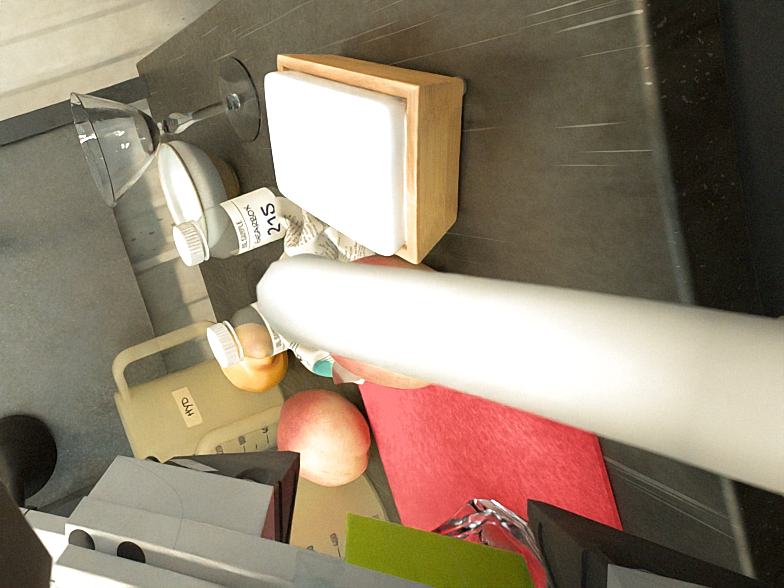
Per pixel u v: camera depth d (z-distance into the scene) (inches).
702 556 11.14
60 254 32.98
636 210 9.74
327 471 19.98
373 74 12.08
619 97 9.38
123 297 34.09
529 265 11.97
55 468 34.52
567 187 10.64
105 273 33.67
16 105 33.64
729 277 9.64
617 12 9.02
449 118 11.77
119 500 5.79
